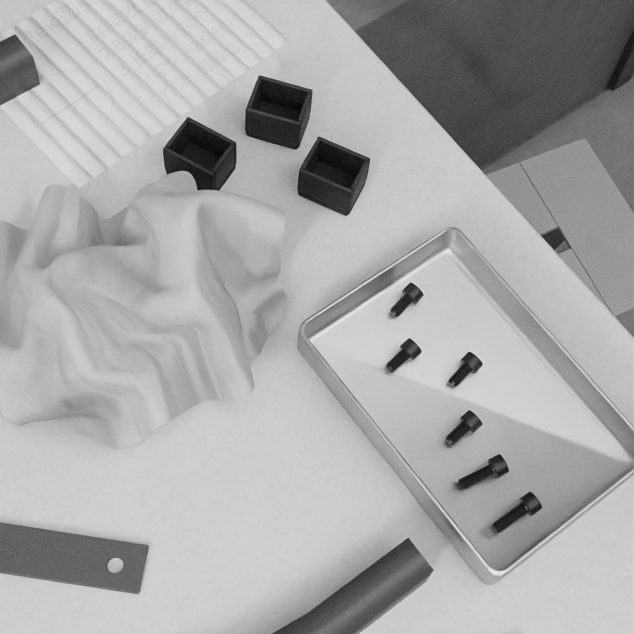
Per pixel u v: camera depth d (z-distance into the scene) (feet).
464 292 1.959
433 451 1.835
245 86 2.112
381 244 1.994
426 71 3.892
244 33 2.160
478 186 2.057
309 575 1.745
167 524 1.763
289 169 2.044
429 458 1.830
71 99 2.071
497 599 1.750
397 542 1.776
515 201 3.940
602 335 1.950
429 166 2.068
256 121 2.013
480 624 1.733
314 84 2.125
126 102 2.077
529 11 4.043
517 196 3.949
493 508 1.803
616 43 4.850
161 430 1.825
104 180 2.008
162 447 1.813
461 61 4.008
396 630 1.720
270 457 1.819
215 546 1.754
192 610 1.711
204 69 2.119
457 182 2.058
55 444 1.803
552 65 4.582
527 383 1.896
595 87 5.116
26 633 1.681
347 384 1.873
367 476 1.817
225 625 1.706
